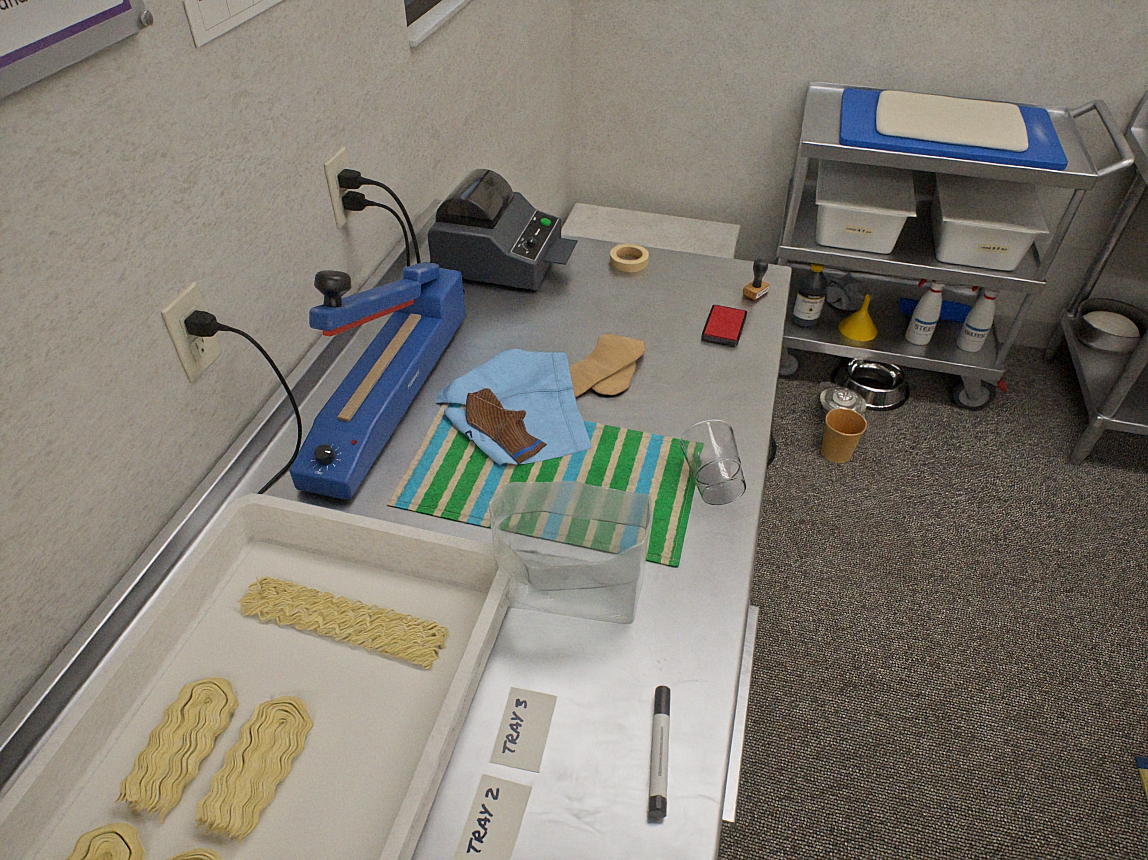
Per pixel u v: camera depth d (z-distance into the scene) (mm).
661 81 2562
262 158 1125
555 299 1499
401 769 845
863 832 1638
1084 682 1887
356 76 1329
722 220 2825
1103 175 2000
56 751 793
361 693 907
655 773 840
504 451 1189
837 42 2358
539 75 2294
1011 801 1686
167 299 993
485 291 1516
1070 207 2064
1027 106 2326
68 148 815
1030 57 2258
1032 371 2728
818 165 2611
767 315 1468
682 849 802
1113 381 2378
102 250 881
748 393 1309
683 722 898
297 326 1294
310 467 1113
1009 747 1771
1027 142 2075
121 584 978
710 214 2822
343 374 1335
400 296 1223
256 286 1167
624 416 1266
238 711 890
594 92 2640
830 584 2083
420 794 764
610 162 2789
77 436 895
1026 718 1821
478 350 1385
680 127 2644
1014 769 1736
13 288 783
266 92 1107
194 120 982
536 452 1192
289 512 1024
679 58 2501
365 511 1118
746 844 1620
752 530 1100
